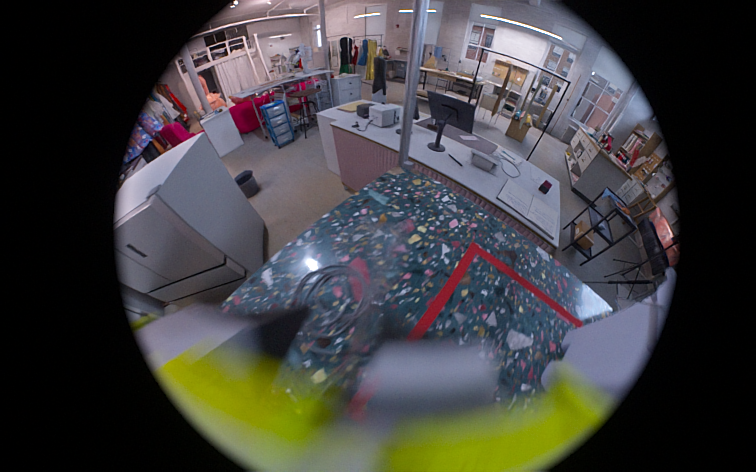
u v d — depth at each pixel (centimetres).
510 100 461.9
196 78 207.1
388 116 110.0
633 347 11.8
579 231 142.8
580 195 224.5
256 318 5.8
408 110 50.5
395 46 547.6
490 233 54.2
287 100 217.5
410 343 5.5
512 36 303.5
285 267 42.6
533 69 341.5
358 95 290.5
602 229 116.2
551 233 67.5
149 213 31.9
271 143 241.0
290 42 702.3
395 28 479.9
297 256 44.9
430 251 49.0
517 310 39.8
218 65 385.8
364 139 107.1
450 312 39.5
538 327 36.8
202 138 64.8
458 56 457.4
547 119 419.9
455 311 39.7
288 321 7.6
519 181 90.9
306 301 38.3
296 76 208.2
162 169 43.9
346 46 387.7
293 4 370.8
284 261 43.6
